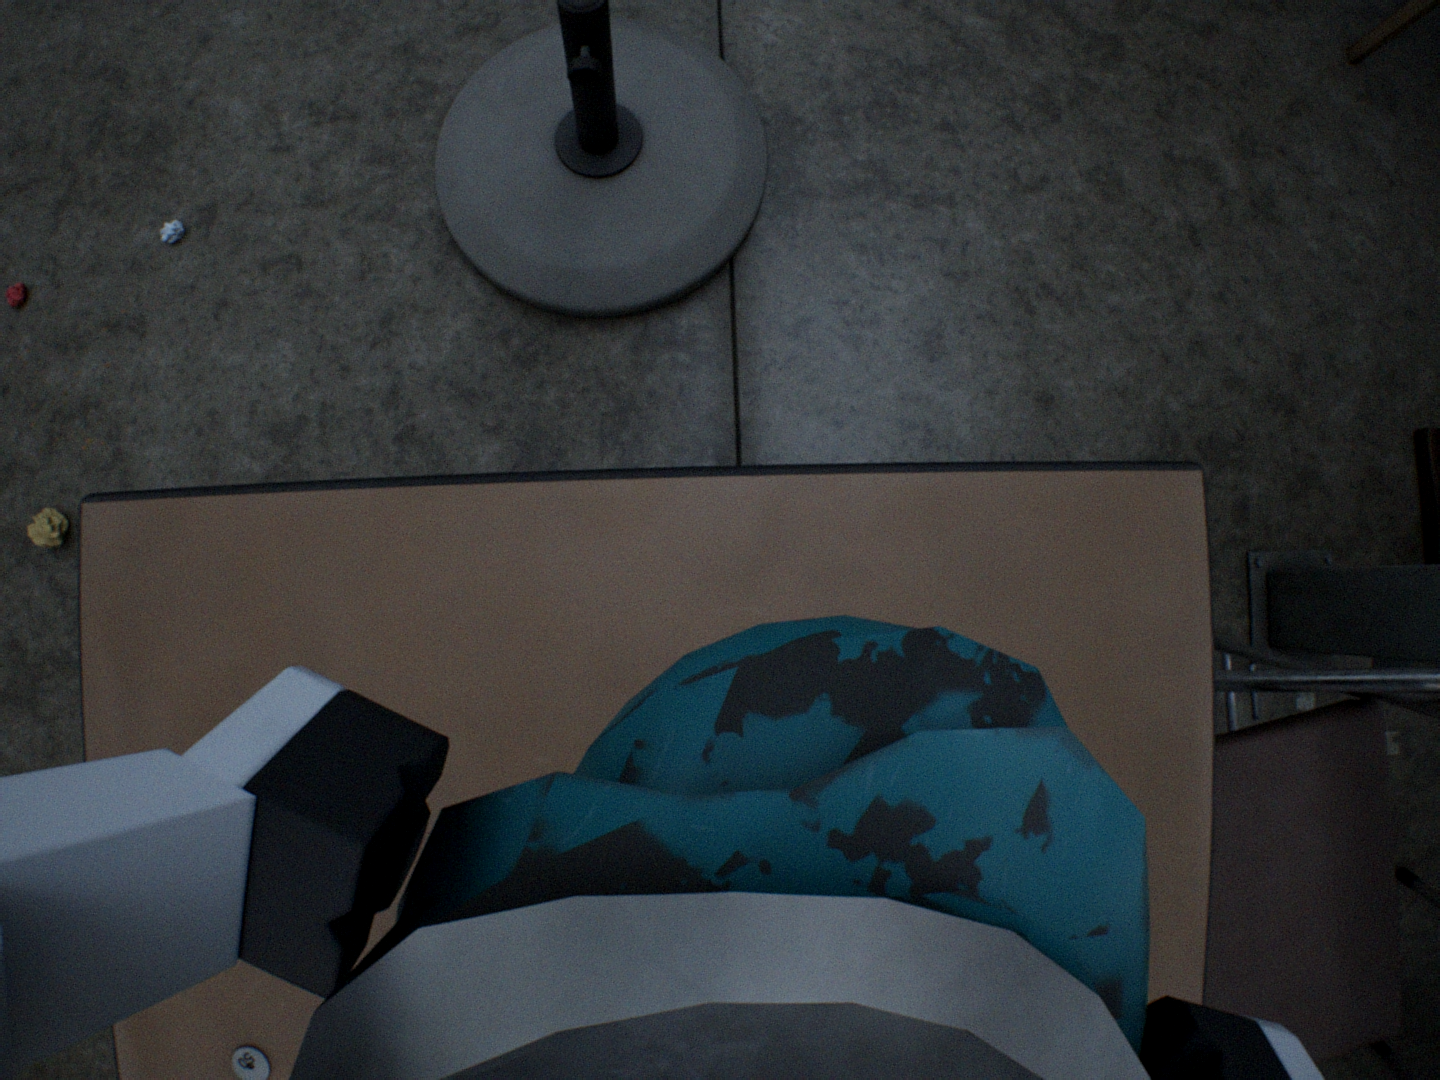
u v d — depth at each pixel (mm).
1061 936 56
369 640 363
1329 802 654
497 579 368
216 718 355
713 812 63
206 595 359
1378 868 654
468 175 1011
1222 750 651
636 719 82
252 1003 348
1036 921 56
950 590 381
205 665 357
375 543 365
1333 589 974
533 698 366
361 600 364
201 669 356
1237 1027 63
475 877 57
